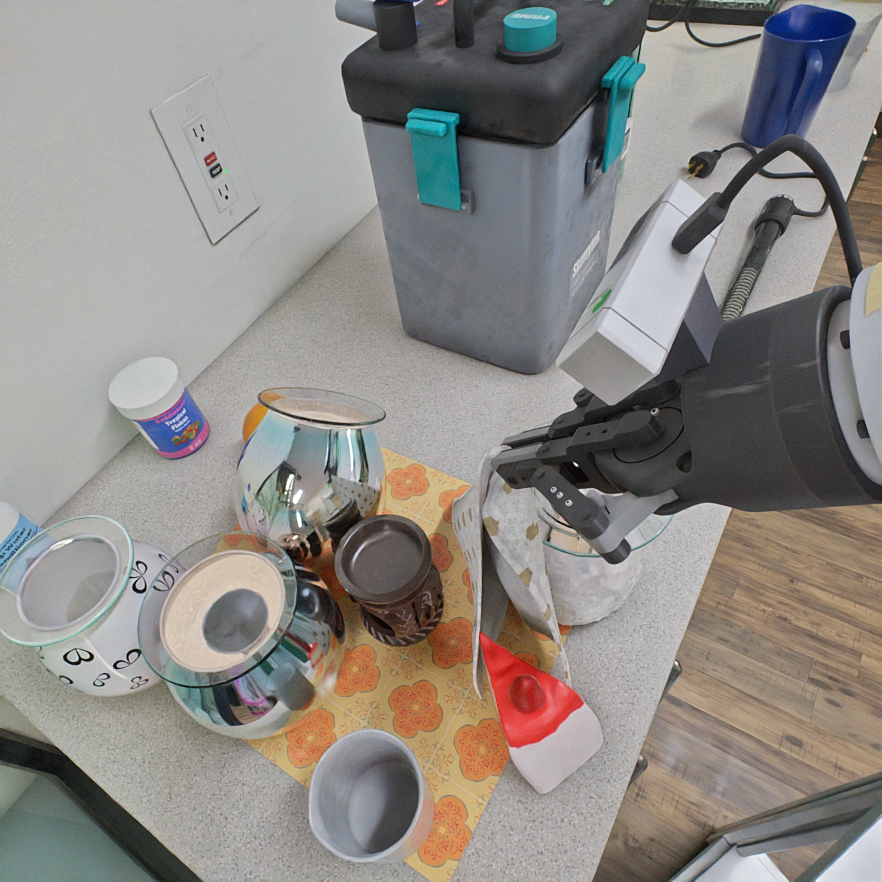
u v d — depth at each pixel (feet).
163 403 2.010
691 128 3.151
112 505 2.140
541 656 1.626
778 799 3.796
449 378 2.299
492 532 1.125
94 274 1.978
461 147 1.672
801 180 2.756
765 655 4.319
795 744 3.964
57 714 1.707
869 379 0.546
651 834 3.774
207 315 2.441
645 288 0.628
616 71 1.608
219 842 1.462
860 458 0.600
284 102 2.389
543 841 1.378
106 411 2.200
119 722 1.670
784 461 0.629
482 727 1.538
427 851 1.393
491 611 1.709
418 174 1.747
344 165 2.816
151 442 2.166
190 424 2.158
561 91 1.446
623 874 3.671
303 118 2.502
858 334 0.558
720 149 2.894
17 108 1.631
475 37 1.632
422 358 2.384
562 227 1.800
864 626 4.349
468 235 1.892
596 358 0.614
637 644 1.614
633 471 0.776
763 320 0.664
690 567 1.724
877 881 1.557
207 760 1.580
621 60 1.642
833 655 4.260
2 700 2.264
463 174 1.734
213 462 2.200
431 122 1.585
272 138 2.402
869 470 0.608
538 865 1.352
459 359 2.353
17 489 2.016
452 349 2.363
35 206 1.755
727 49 3.637
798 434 0.607
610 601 1.549
